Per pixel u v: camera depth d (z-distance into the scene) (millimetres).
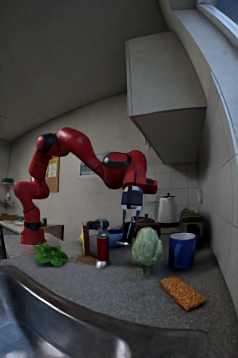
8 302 233
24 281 251
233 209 263
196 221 513
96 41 845
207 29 243
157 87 501
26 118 1997
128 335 136
